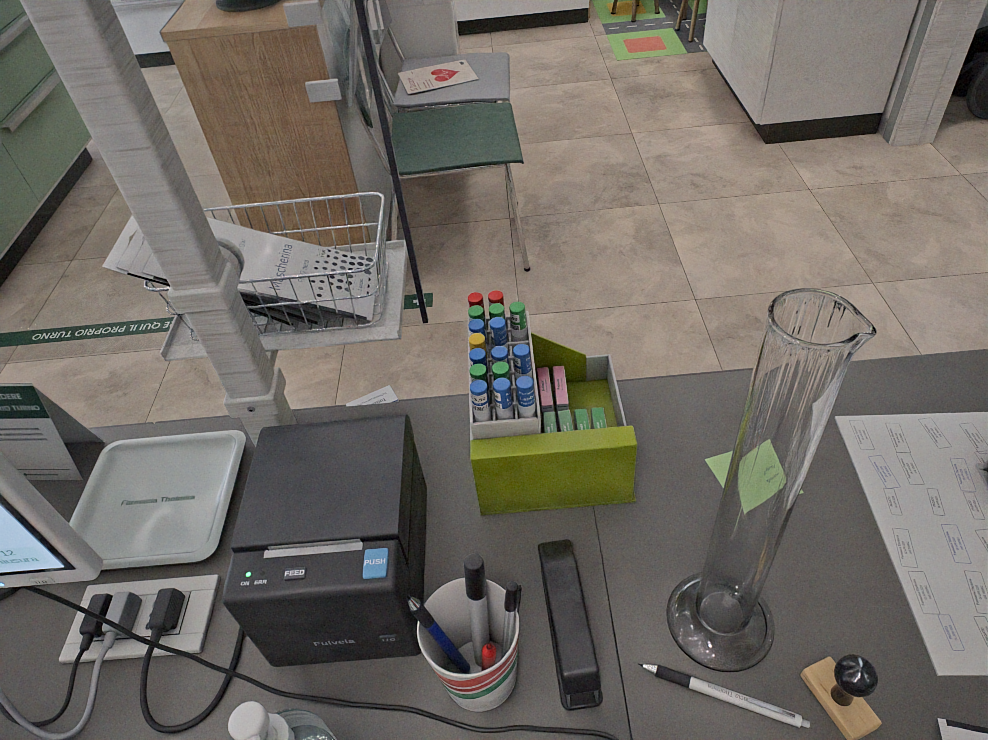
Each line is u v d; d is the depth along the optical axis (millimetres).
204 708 648
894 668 624
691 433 826
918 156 2905
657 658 647
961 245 2479
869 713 584
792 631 654
